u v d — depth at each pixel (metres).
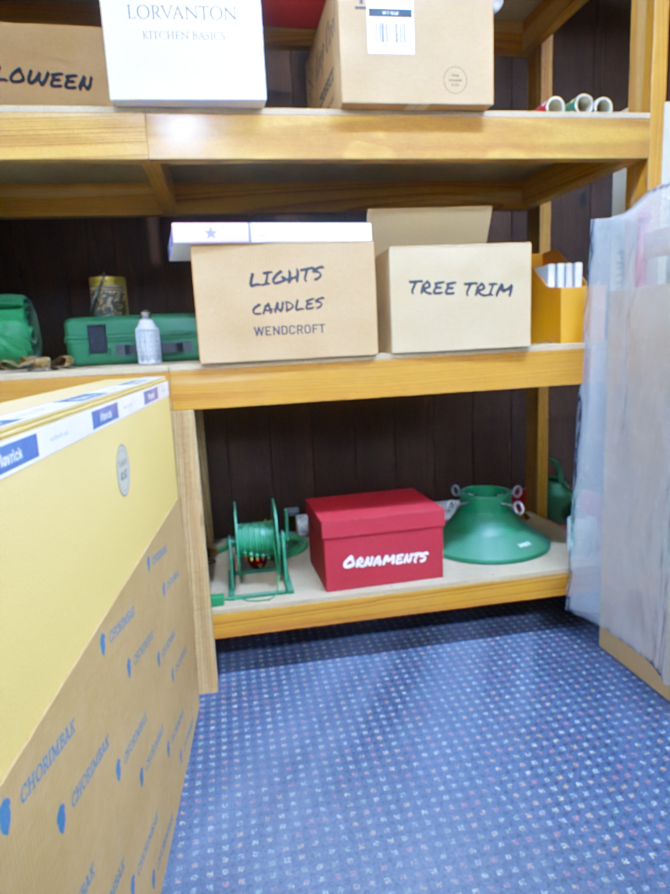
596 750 1.266
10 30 1.528
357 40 1.318
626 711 1.388
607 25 2.703
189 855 1.055
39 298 2.490
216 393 1.426
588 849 1.027
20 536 0.559
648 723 1.343
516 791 1.164
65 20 1.753
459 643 1.729
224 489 2.747
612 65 2.736
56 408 0.702
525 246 1.474
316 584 1.681
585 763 1.230
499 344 1.506
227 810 1.152
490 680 1.538
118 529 0.886
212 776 1.245
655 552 1.425
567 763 1.232
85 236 2.481
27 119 1.269
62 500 0.670
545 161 1.495
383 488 2.876
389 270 1.443
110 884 0.738
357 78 1.331
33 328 1.741
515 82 2.674
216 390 1.425
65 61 1.564
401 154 1.409
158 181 1.502
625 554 1.535
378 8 1.314
